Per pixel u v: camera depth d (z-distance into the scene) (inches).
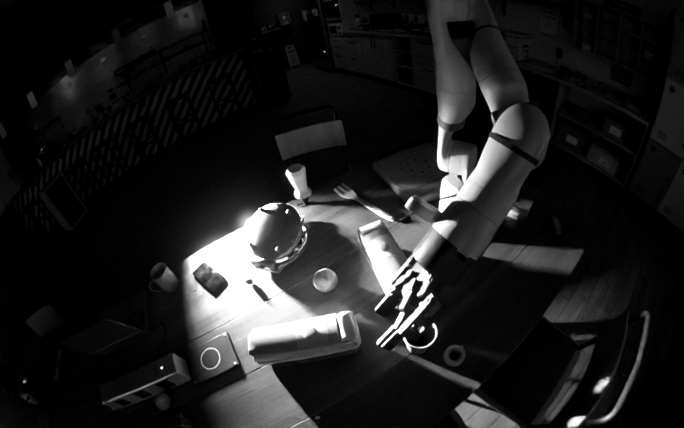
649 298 37.75
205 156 131.19
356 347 22.71
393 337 12.39
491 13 12.78
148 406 20.55
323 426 19.74
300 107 154.71
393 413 19.91
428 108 128.69
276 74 158.77
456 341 24.07
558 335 29.20
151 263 79.47
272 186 99.55
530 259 28.83
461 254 12.53
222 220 90.02
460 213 12.02
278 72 158.70
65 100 148.29
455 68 18.35
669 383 19.07
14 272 90.50
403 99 140.96
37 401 14.97
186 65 214.44
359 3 158.64
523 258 29.21
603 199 66.51
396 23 133.18
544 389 24.26
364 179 45.57
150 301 32.76
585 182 74.04
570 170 79.98
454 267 11.99
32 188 99.05
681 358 20.66
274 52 149.44
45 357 22.83
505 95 11.99
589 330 40.73
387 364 23.77
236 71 159.98
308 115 143.11
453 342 24.07
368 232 30.61
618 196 65.47
